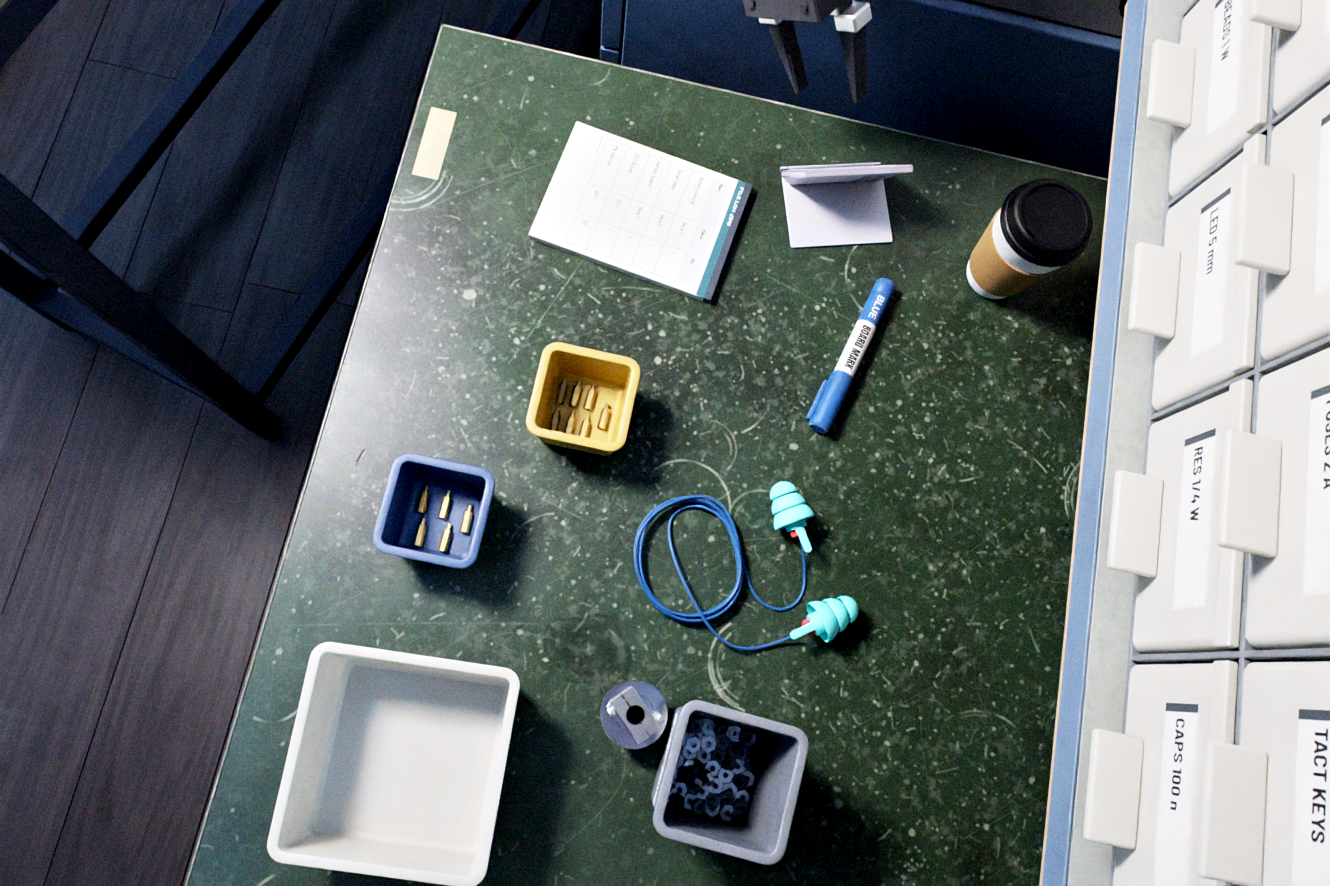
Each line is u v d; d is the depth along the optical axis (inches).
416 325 28.87
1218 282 15.66
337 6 68.71
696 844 22.58
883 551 28.61
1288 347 13.73
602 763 26.55
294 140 66.12
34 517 59.05
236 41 61.67
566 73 31.22
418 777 25.89
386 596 27.02
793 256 30.50
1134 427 16.99
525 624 27.20
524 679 26.86
